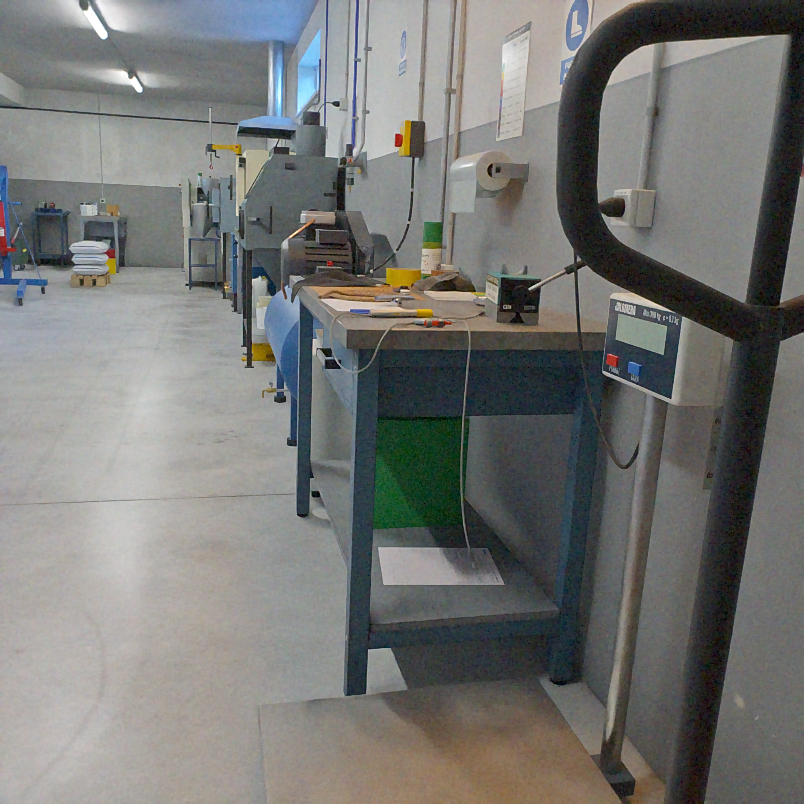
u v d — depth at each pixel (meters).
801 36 0.526
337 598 2.157
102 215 11.586
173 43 8.297
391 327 1.466
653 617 1.521
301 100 8.043
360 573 1.609
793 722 1.152
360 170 4.547
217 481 3.032
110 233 12.297
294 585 2.220
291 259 3.497
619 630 1.372
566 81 0.502
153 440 3.519
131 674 1.763
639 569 1.334
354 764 1.372
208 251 10.318
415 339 1.483
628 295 1.296
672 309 0.559
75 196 12.654
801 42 0.527
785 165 0.545
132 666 1.794
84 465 3.142
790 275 1.150
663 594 1.486
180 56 9.001
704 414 1.356
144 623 1.980
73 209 12.693
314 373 2.777
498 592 1.816
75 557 2.328
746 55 1.241
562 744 1.452
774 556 1.188
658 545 1.502
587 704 1.734
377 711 1.522
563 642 1.771
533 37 2.070
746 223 1.244
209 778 1.454
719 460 0.605
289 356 3.253
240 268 7.771
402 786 1.325
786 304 0.580
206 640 1.916
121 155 12.666
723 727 1.312
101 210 12.795
